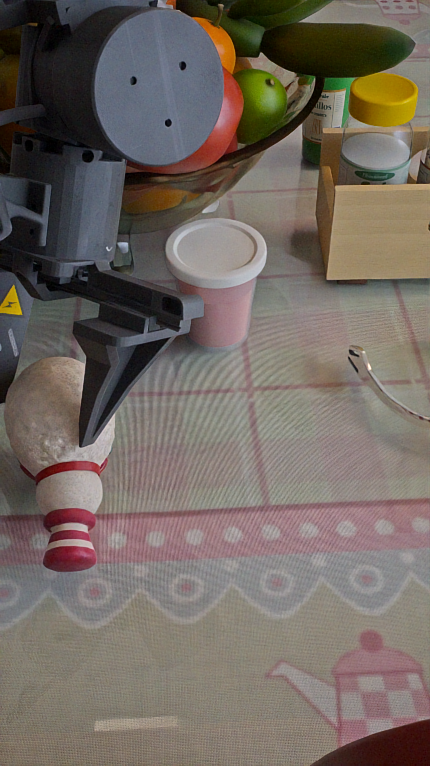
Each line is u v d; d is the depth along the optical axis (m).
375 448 0.532
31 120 0.391
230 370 0.581
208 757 0.395
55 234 0.412
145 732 0.403
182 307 0.399
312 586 0.463
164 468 0.522
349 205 0.583
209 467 0.522
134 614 0.452
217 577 0.467
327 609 0.453
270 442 0.536
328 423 0.547
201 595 0.460
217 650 0.436
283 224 0.701
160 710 0.411
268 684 0.421
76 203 0.408
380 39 0.547
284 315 0.621
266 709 0.411
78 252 0.418
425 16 0.988
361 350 0.555
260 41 0.591
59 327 0.614
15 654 0.436
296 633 0.443
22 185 0.405
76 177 0.404
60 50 0.356
